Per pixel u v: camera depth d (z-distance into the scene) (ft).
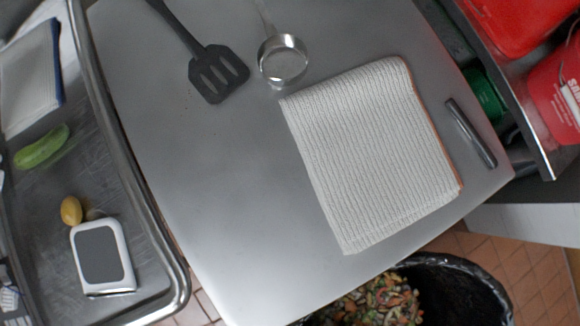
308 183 1.636
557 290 4.563
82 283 1.721
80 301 1.764
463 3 1.986
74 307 1.757
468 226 4.257
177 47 1.717
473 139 1.629
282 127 1.668
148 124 1.664
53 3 2.026
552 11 1.389
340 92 1.591
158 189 1.624
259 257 1.591
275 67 1.693
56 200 1.845
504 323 1.966
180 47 1.717
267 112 1.676
